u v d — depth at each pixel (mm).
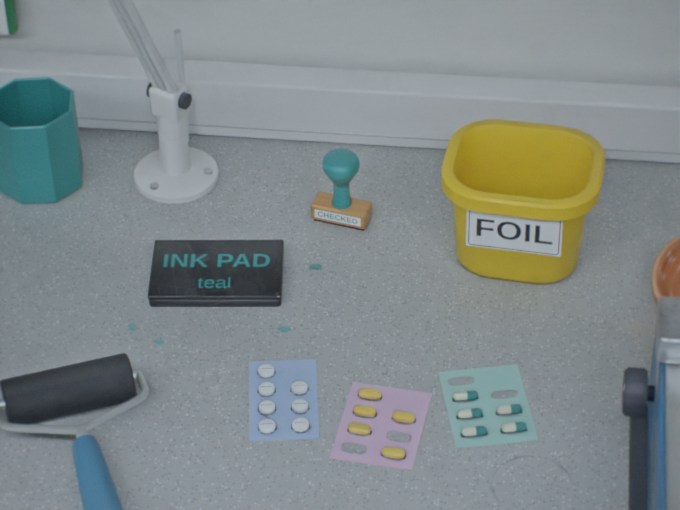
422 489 1480
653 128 1746
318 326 1617
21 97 1754
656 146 1758
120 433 1530
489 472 1491
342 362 1585
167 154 1738
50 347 1605
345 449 1512
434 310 1629
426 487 1481
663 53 1747
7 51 1814
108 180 1768
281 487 1484
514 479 1485
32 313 1636
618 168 1766
